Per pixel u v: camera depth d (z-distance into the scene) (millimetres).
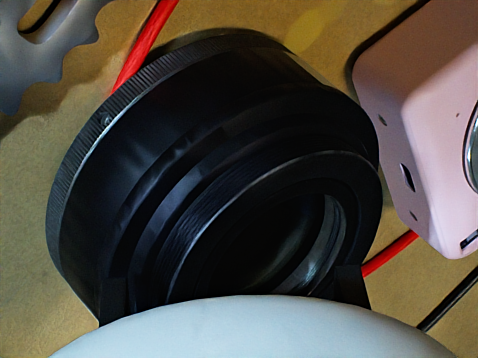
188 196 214
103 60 223
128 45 224
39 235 239
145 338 169
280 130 219
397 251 319
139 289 221
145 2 220
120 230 214
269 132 218
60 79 213
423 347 174
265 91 219
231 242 219
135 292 221
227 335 167
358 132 239
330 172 224
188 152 212
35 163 227
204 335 167
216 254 218
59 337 261
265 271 248
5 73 204
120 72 227
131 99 222
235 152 215
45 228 234
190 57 226
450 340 375
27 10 199
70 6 205
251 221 219
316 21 251
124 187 215
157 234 215
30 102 218
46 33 206
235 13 236
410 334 177
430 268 341
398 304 342
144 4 221
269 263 248
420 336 178
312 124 223
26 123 220
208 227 212
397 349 170
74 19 206
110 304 201
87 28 209
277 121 220
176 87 220
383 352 168
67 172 225
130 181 215
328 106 228
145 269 219
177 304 178
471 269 356
